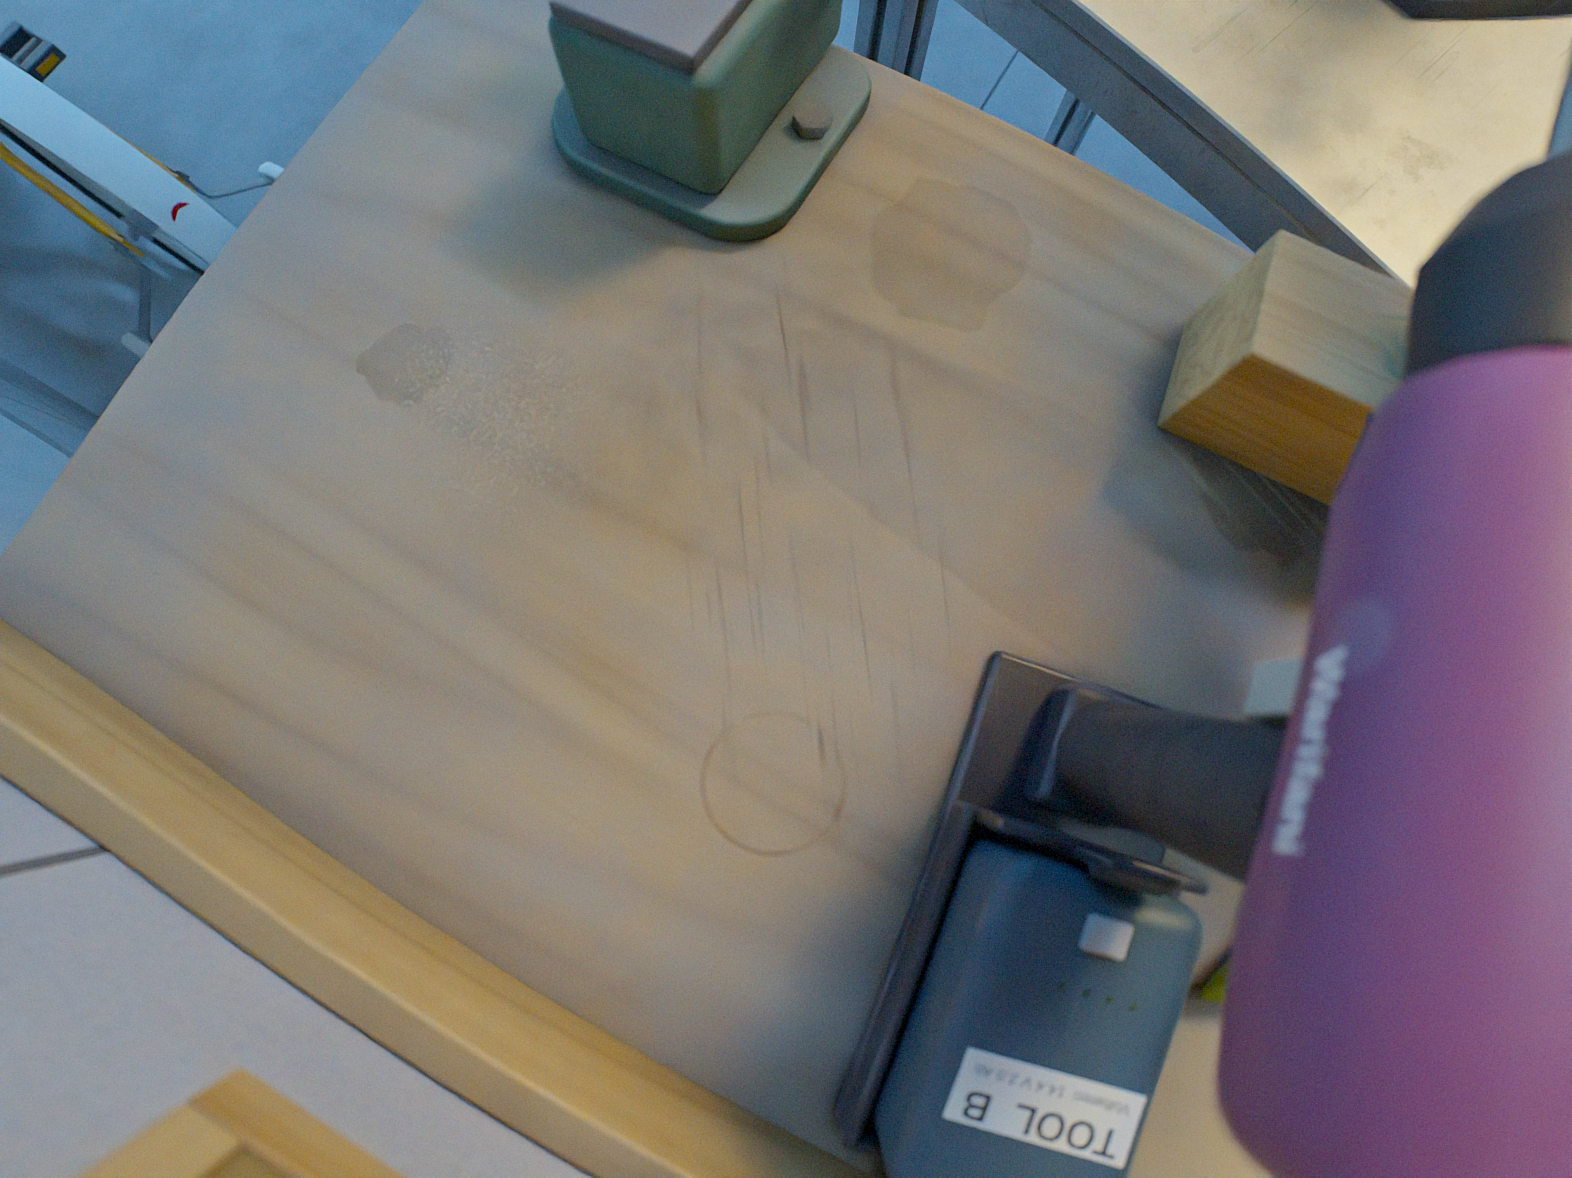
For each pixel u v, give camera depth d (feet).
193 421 1.009
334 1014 0.713
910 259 1.056
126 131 4.247
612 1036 0.878
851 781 0.939
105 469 0.996
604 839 0.924
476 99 1.100
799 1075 0.879
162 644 0.956
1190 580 0.985
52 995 0.545
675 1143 0.722
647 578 0.978
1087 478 1.006
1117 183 1.085
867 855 0.924
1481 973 0.290
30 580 0.968
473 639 0.963
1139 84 1.258
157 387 1.018
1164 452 1.014
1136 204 1.080
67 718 0.819
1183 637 0.972
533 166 1.079
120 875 0.714
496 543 0.983
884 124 1.096
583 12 0.785
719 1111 0.831
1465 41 1.215
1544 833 0.294
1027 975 0.698
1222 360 0.859
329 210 1.066
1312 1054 0.323
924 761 0.944
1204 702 0.958
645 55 0.809
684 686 0.956
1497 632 0.324
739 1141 0.787
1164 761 0.607
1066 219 1.072
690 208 1.018
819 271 1.051
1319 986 0.329
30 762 0.738
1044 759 0.869
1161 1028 0.690
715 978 0.898
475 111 1.096
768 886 0.917
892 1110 0.746
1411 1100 0.293
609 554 0.982
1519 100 1.195
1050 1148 0.670
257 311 1.038
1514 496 0.336
